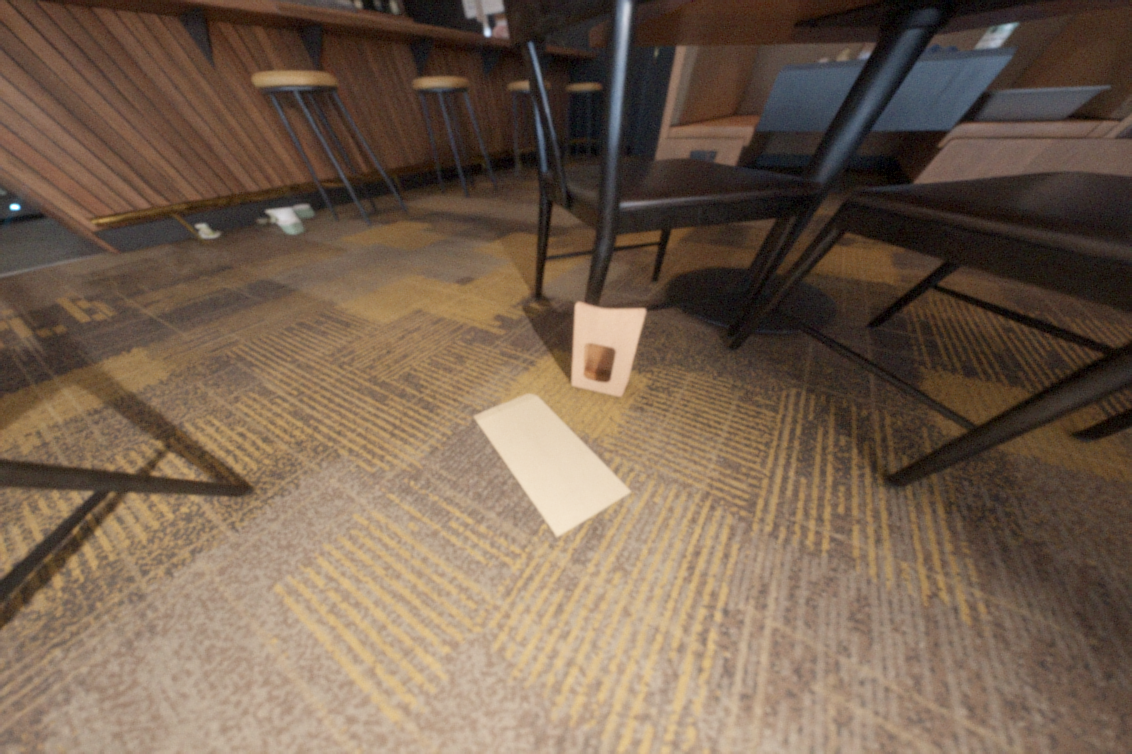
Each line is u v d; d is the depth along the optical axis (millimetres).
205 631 399
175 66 1470
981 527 463
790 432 606
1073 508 479
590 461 570
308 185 1906
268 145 1838
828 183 686
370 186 2390
